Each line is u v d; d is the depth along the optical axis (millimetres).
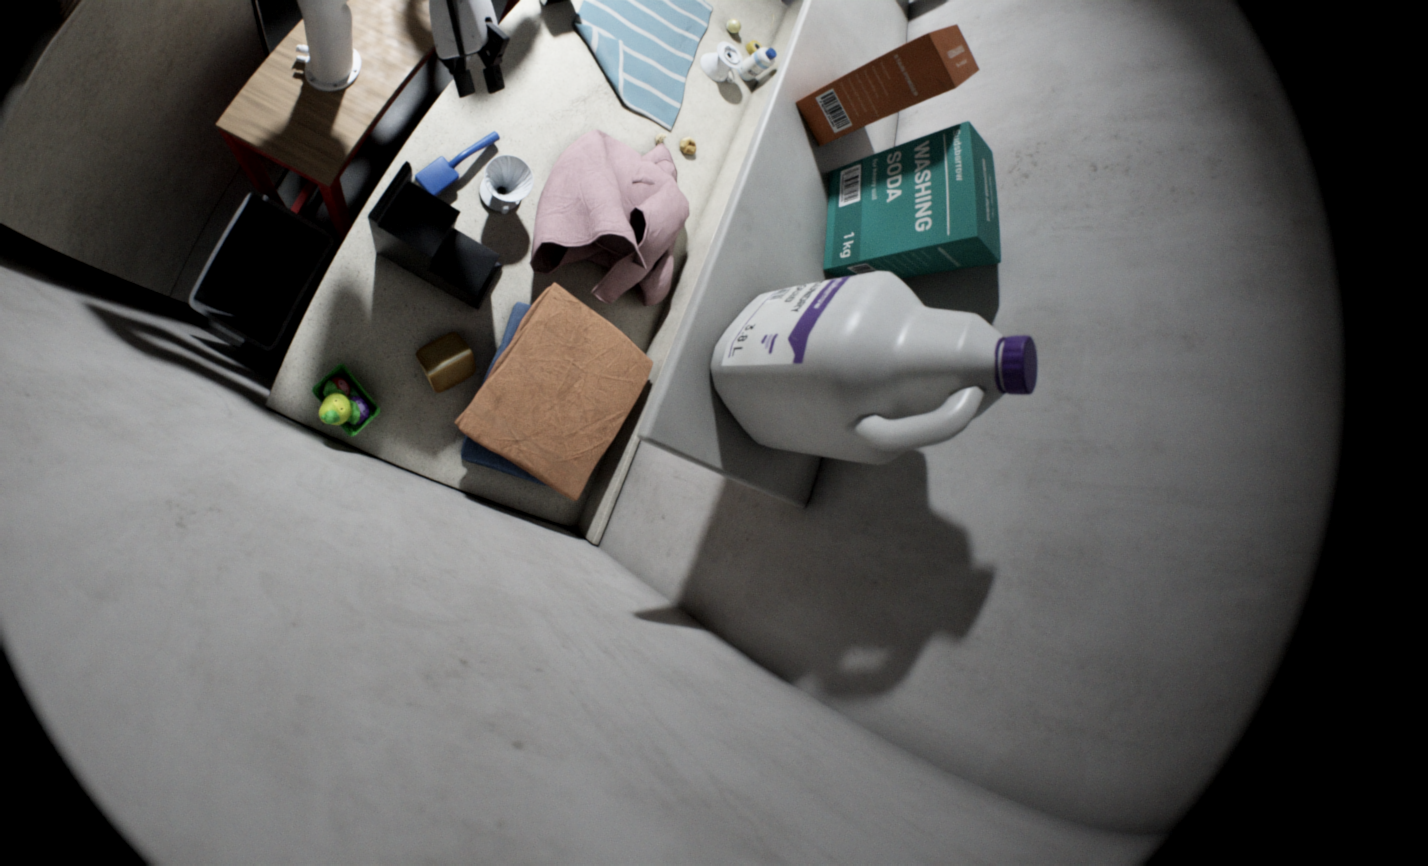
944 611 361
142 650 105
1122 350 305
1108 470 285
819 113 544
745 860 151
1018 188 460
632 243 877
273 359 1366
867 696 377
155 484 236
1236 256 201
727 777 232
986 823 182
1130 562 237
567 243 883
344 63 712
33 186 259
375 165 1534
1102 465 291
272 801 88
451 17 513
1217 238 223
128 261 667
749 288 508
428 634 285
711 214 1122
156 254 782
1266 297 166
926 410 330
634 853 144
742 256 504
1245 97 155
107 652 85
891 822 194
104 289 695
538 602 456
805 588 504
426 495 713
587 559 764
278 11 1249
